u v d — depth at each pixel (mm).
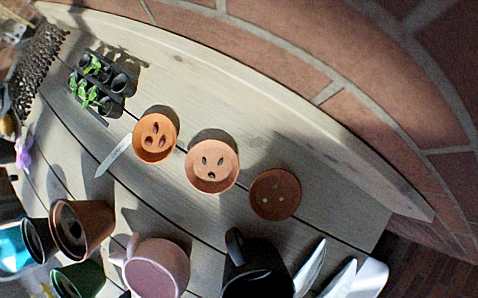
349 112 139
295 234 243
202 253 241
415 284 327
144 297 164
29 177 251
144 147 254
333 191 250
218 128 260
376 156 155
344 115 149
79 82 235
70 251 162
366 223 242
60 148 259
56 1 196
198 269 238
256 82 163
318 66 115
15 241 572
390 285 443
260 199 246
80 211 172
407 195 150
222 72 167
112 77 239
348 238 240
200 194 251
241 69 165
